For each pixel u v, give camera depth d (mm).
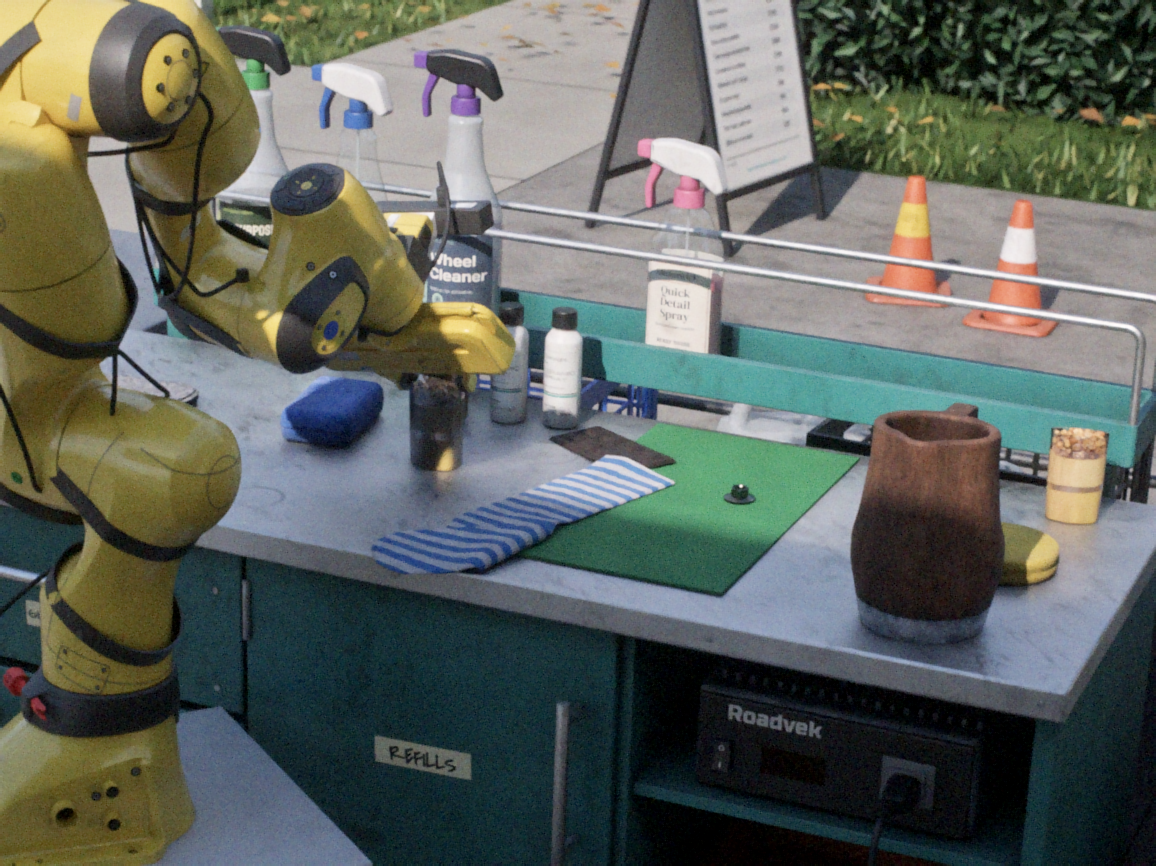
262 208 2830
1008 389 2633
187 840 2157
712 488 2468
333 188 2234
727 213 6747
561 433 2616
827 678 2282
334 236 2239
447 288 2754
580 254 6732
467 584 2257
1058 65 8506
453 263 2743
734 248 6847
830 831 2230
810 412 2600
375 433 2596
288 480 2458
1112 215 7362
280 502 2401
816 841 2577
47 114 1919
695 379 2642
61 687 2104
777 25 6986
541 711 2288
